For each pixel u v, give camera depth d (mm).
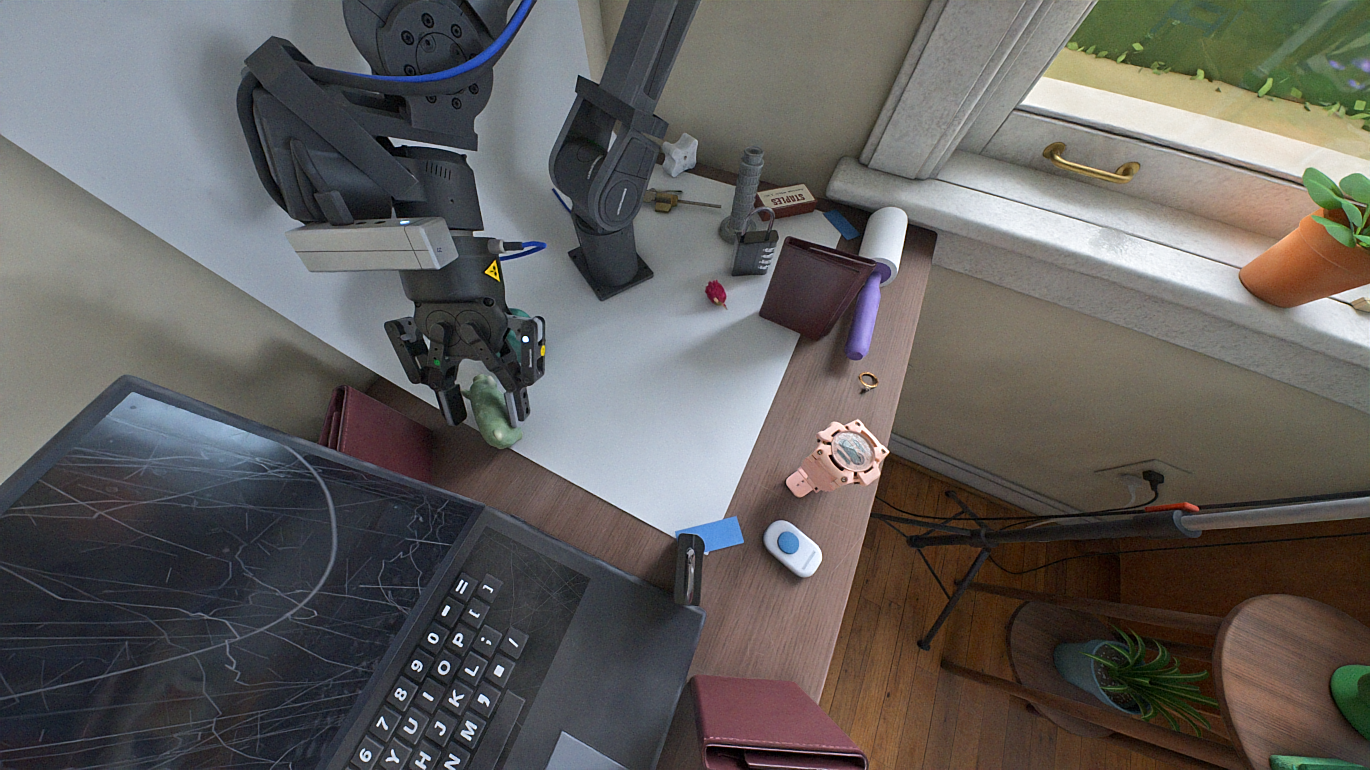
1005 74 398
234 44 213
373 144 201
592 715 254
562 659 270
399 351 304
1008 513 1001
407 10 170
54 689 138
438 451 363
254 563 190
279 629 205
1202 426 560
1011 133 451
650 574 308
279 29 227
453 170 243
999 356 642
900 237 421
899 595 922
